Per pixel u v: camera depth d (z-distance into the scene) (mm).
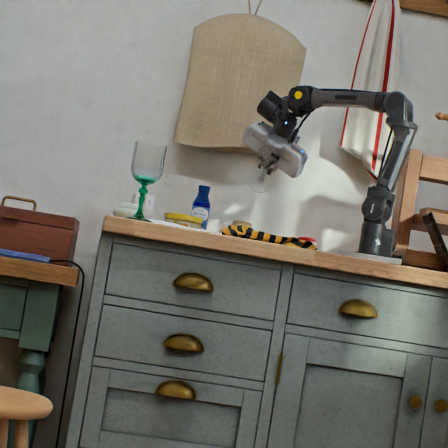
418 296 2539
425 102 3141
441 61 3154
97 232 2989
